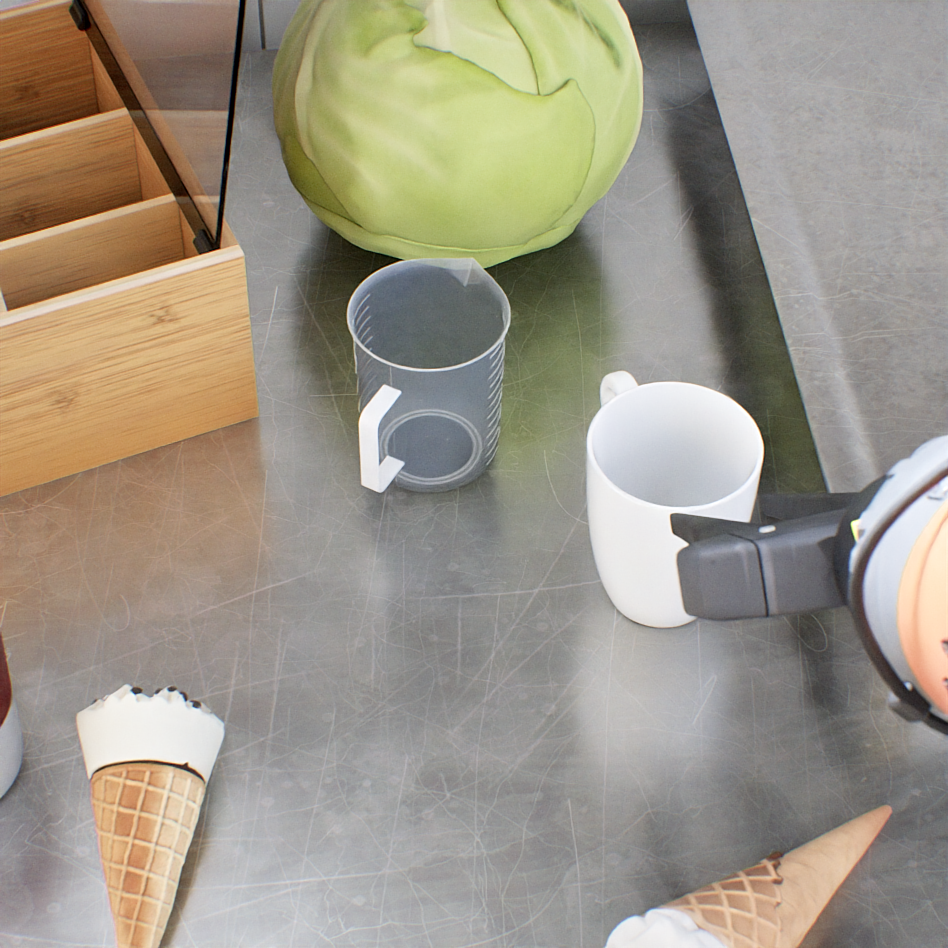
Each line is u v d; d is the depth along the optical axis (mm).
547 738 1021
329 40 1130
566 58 1124
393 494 1120
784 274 1132
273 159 1294
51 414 1092
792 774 1008
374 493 1120
